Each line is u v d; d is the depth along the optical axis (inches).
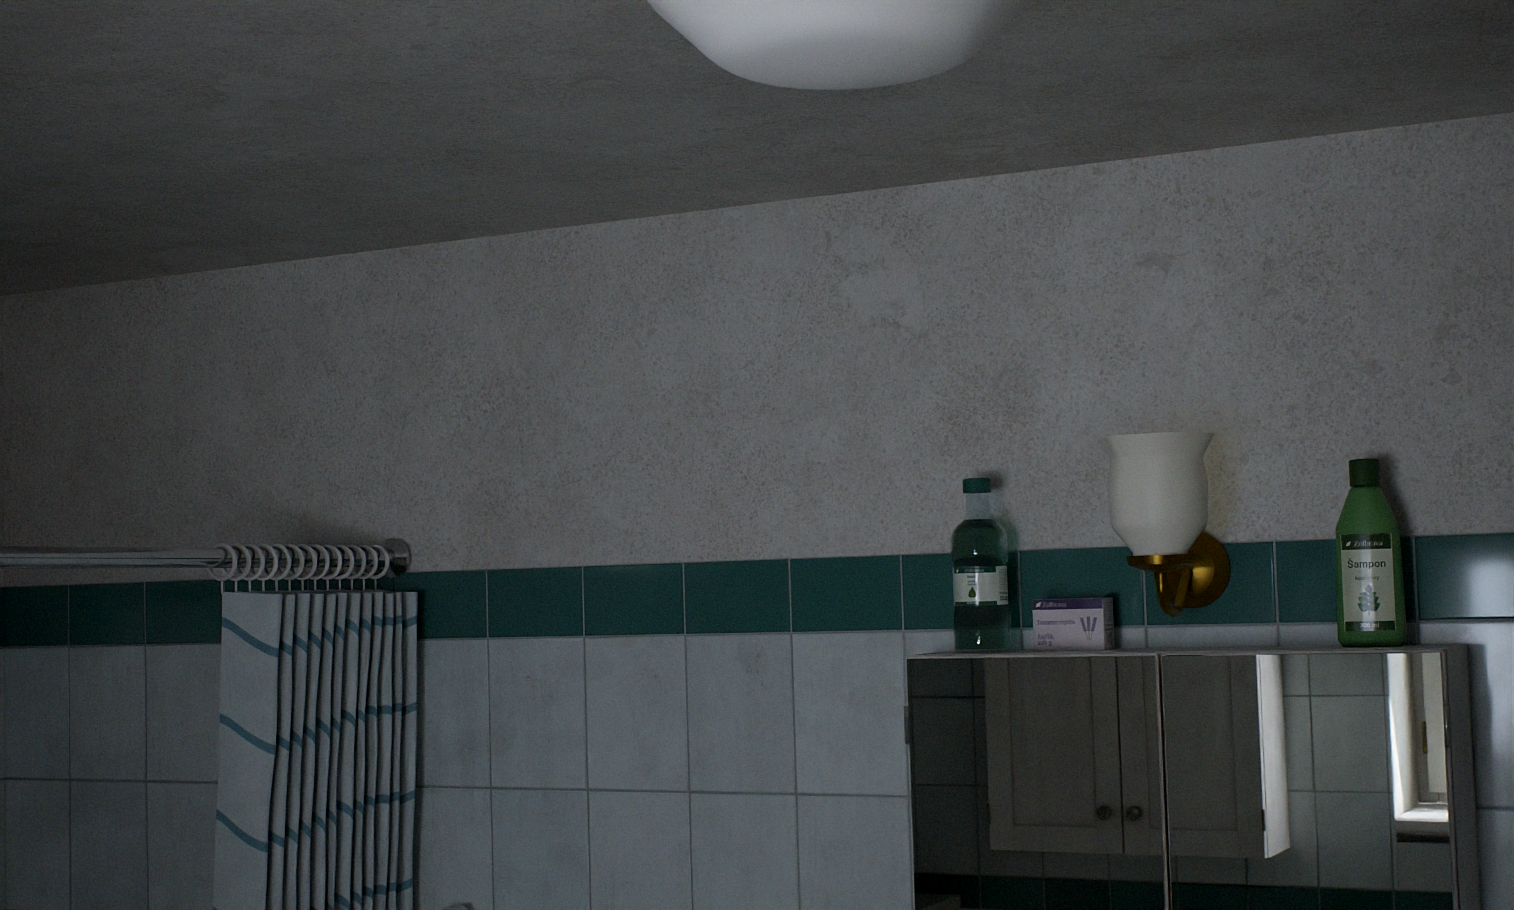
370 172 97.76
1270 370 96.17
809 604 105.70
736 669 107.40
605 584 111.13
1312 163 95.71
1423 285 93.27
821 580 105.46
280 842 104.17
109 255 118.61
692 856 108.06
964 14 51.68
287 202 104.48
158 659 124.80
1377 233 94.26
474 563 115.42
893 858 103.04
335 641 108.68
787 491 106.95
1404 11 74.86
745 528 107.94
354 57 77.07
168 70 78.17
